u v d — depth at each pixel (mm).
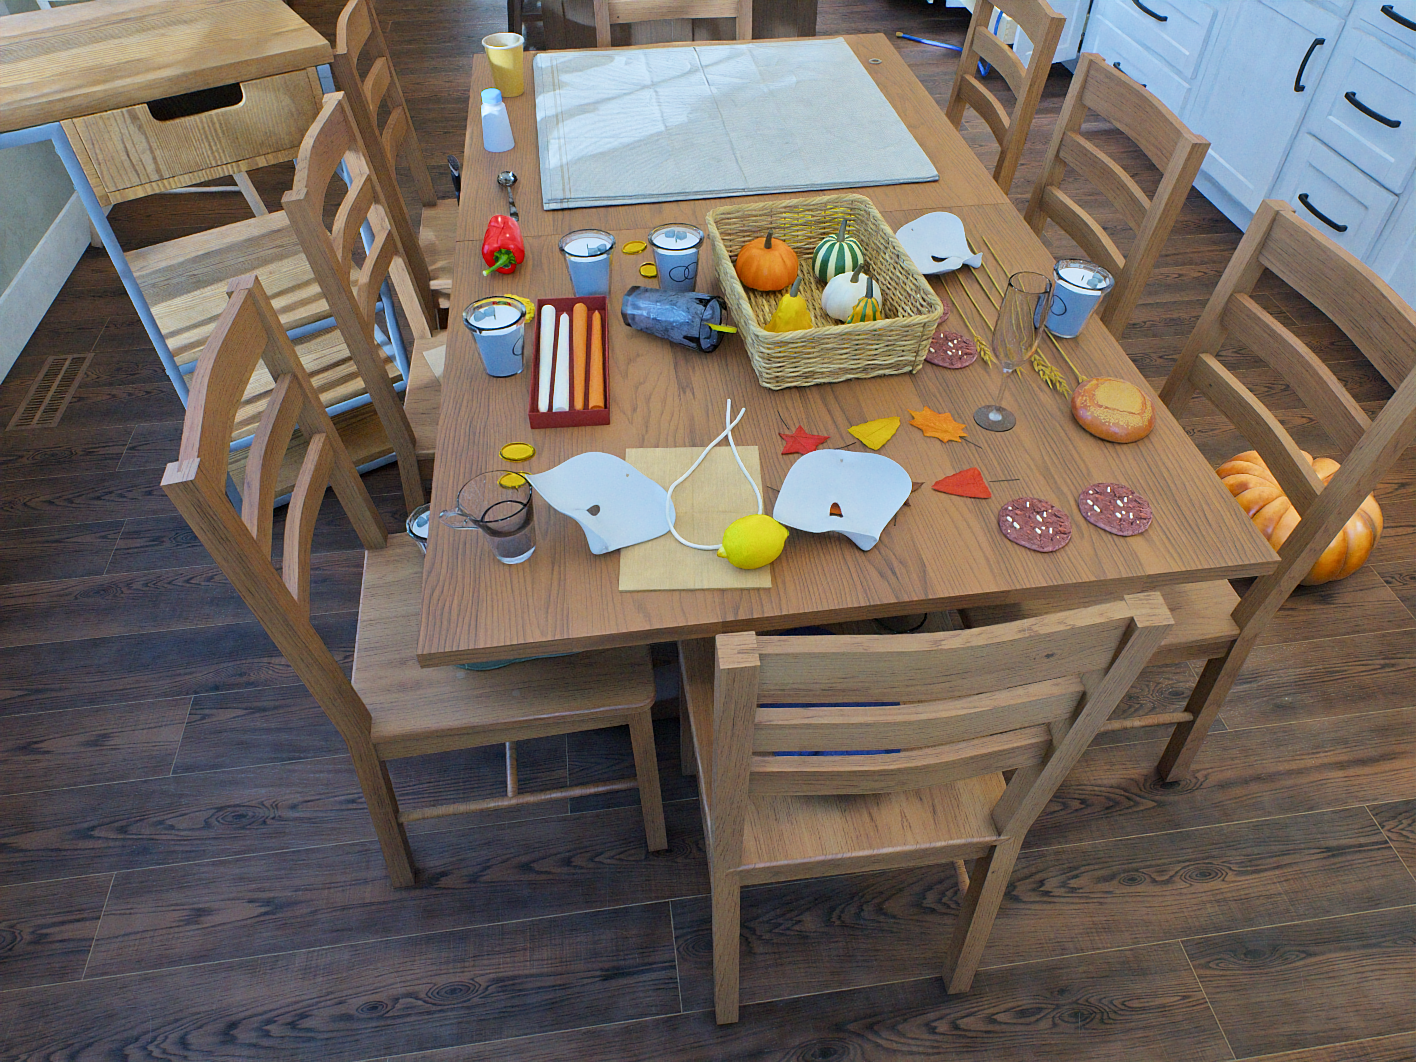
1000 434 1315
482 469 1267
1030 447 1296
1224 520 1197
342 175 1945
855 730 936
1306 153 2791
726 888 1230
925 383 1396
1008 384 1394
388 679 1401
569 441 1306
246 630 2045
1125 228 3257
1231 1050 1467
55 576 2154
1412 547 2208
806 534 1181
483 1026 1493
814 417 1342
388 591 1520
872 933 1592
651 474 1253
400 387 2275
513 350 1373
